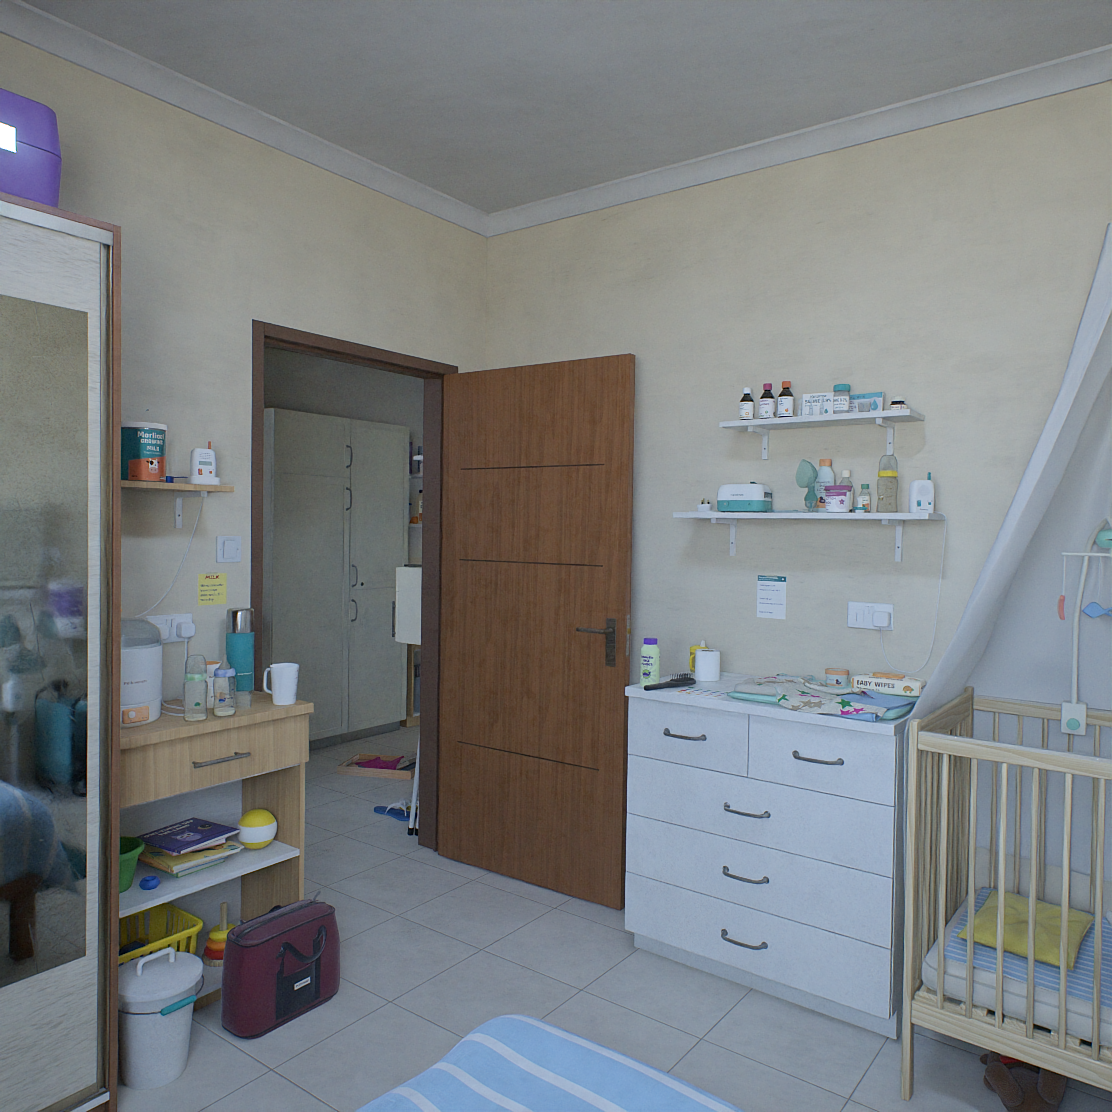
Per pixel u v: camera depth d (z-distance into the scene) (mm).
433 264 3554
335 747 5432
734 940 2576
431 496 3725
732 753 2615
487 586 3492
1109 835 2456
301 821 2707
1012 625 2548
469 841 3564
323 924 2527
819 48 2412
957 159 2670
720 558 3158
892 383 2791
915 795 2125
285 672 2634
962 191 2663
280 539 5057
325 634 5335
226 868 2548
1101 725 2421
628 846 2840
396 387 6365
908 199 2756
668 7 2233
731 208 3117
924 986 2167
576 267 3525
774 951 2544
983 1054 2347
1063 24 2290
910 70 2521
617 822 3160
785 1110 2105
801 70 2527
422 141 3028
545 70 2547
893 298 2787
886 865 2350
